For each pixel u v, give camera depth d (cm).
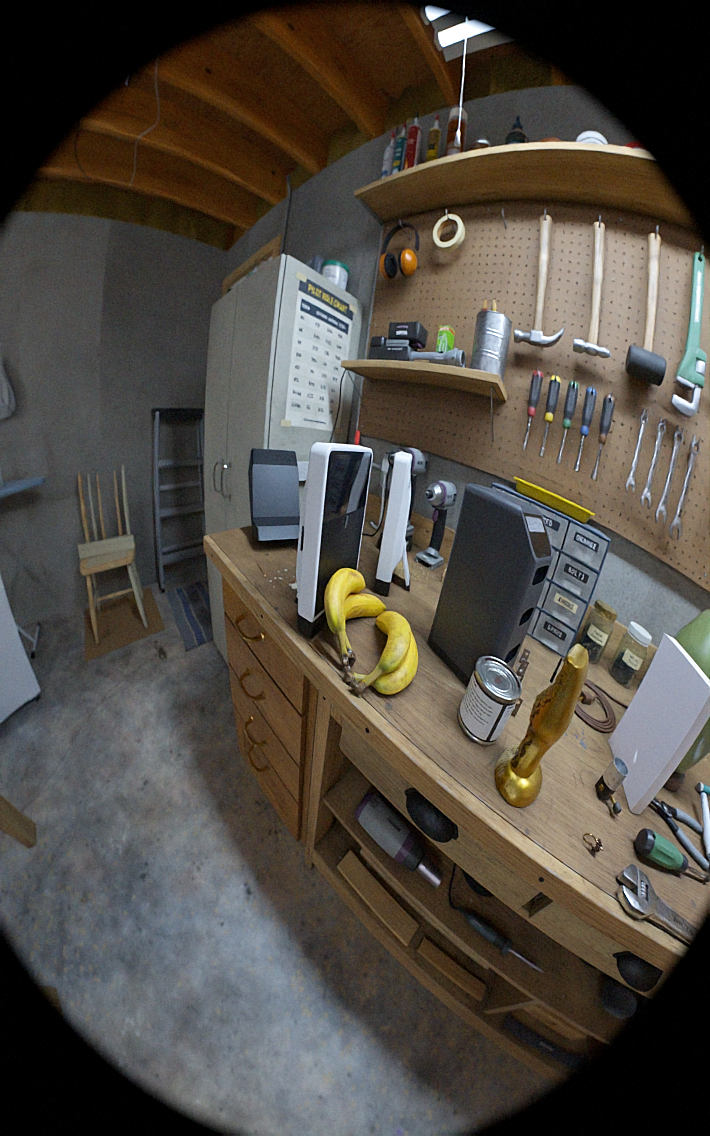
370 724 34.4
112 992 29.7
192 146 63.4
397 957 53.9
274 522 70.6
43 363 89.3
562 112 24.0
